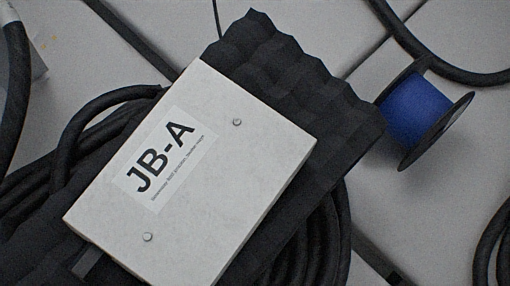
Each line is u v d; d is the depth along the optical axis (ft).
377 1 3.215
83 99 3.173
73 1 3.333
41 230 2.227
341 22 3.269
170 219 2.098
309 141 2.194
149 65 3.226
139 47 5.966
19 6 3.330
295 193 2.328
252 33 2.450
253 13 2.527
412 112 2.773
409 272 2.906
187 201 2.117
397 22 3.192
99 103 2.738
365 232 2.963
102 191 2.109
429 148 3.066
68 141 2.664
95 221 2.083
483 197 2.992
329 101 2.391
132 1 3.326
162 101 2.202
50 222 2.250
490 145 3.065
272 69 2.450
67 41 3.267
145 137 2.165
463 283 2.880
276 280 2.633
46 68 3.165
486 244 2.872
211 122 2.192
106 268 2.223
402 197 3.000
